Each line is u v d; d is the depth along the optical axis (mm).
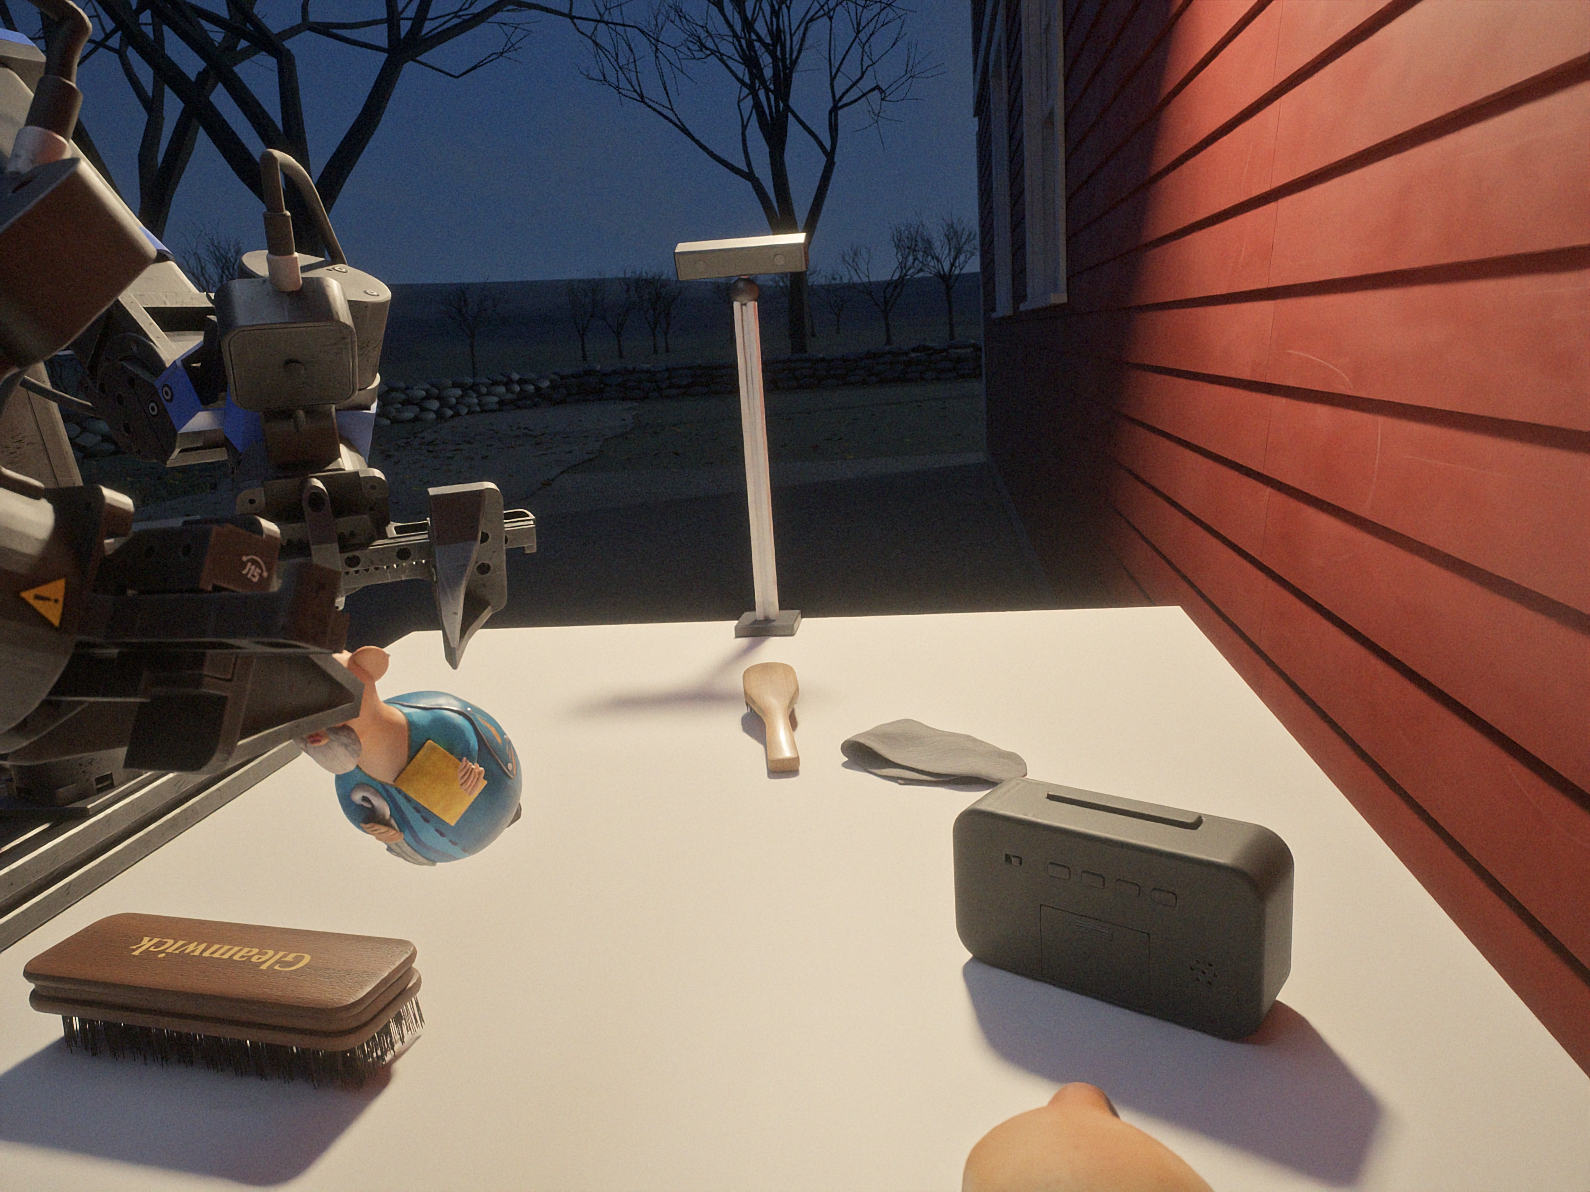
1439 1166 376
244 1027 450
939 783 723
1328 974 488
